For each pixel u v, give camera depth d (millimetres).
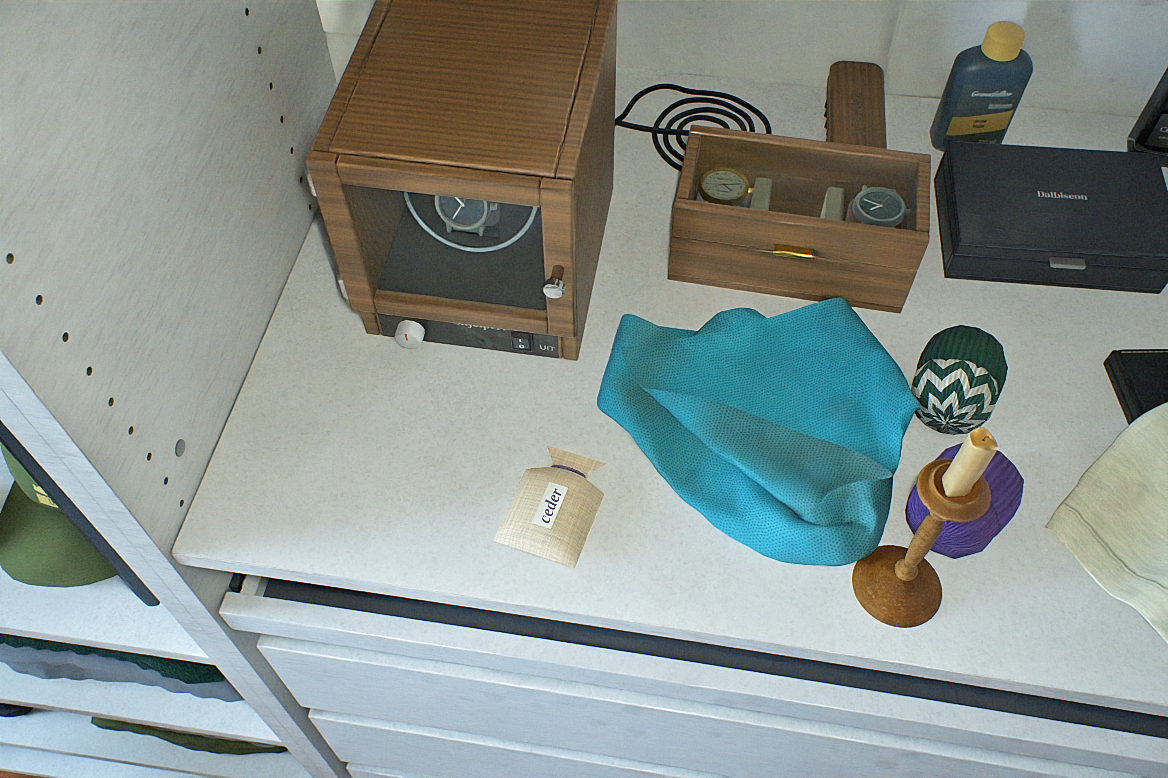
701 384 789
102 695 1146
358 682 897
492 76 697
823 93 987
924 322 831
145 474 673
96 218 583
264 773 1315
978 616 691
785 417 773
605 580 705
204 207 704
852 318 815
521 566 711
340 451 763
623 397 768
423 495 742
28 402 558
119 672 1126
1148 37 902
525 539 704
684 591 701
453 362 809
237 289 770
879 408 767
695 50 982
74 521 761
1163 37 900
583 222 722
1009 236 821
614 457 760
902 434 748
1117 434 771
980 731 752
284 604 807
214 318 739
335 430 774
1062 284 848
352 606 822
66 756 1481
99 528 689
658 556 715
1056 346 817
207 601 790
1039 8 895
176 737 1308
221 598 814
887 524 729
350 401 788
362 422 778
